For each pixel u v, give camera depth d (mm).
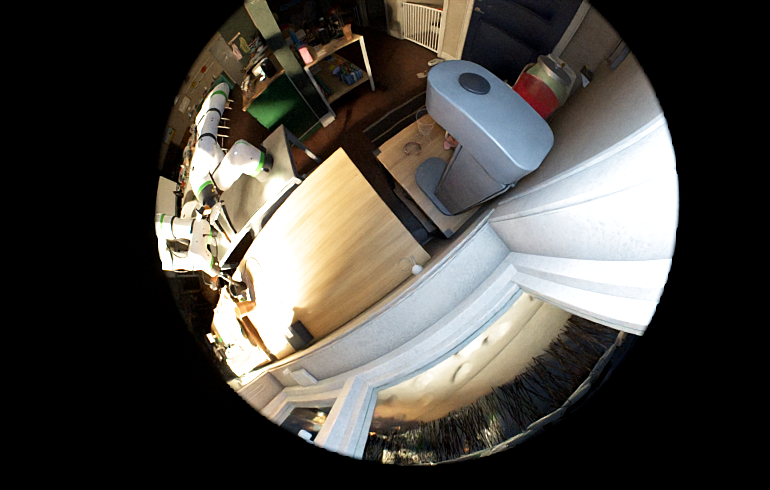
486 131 165
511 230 319
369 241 596
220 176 382
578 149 217
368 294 556
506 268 342
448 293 369
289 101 997
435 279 376
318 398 192
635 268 51
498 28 885
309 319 518
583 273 138
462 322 314
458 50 1479
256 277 537
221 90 238
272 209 1045
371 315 373
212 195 277
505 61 1177
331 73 1467
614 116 115
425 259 587
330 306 539
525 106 177
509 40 925
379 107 1591
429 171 585
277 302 521
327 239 593
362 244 594
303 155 1480
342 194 629
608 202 88
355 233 601
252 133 1572
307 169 1449
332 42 922
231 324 394
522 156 160
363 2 1482
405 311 358
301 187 632
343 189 633
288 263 566
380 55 1814
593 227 119
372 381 253
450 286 372
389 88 1649
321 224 604
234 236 555
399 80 1683
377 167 1455
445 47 1578
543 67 296
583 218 131
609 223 93
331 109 1448
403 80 1683
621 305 52
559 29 431
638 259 50
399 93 1635
